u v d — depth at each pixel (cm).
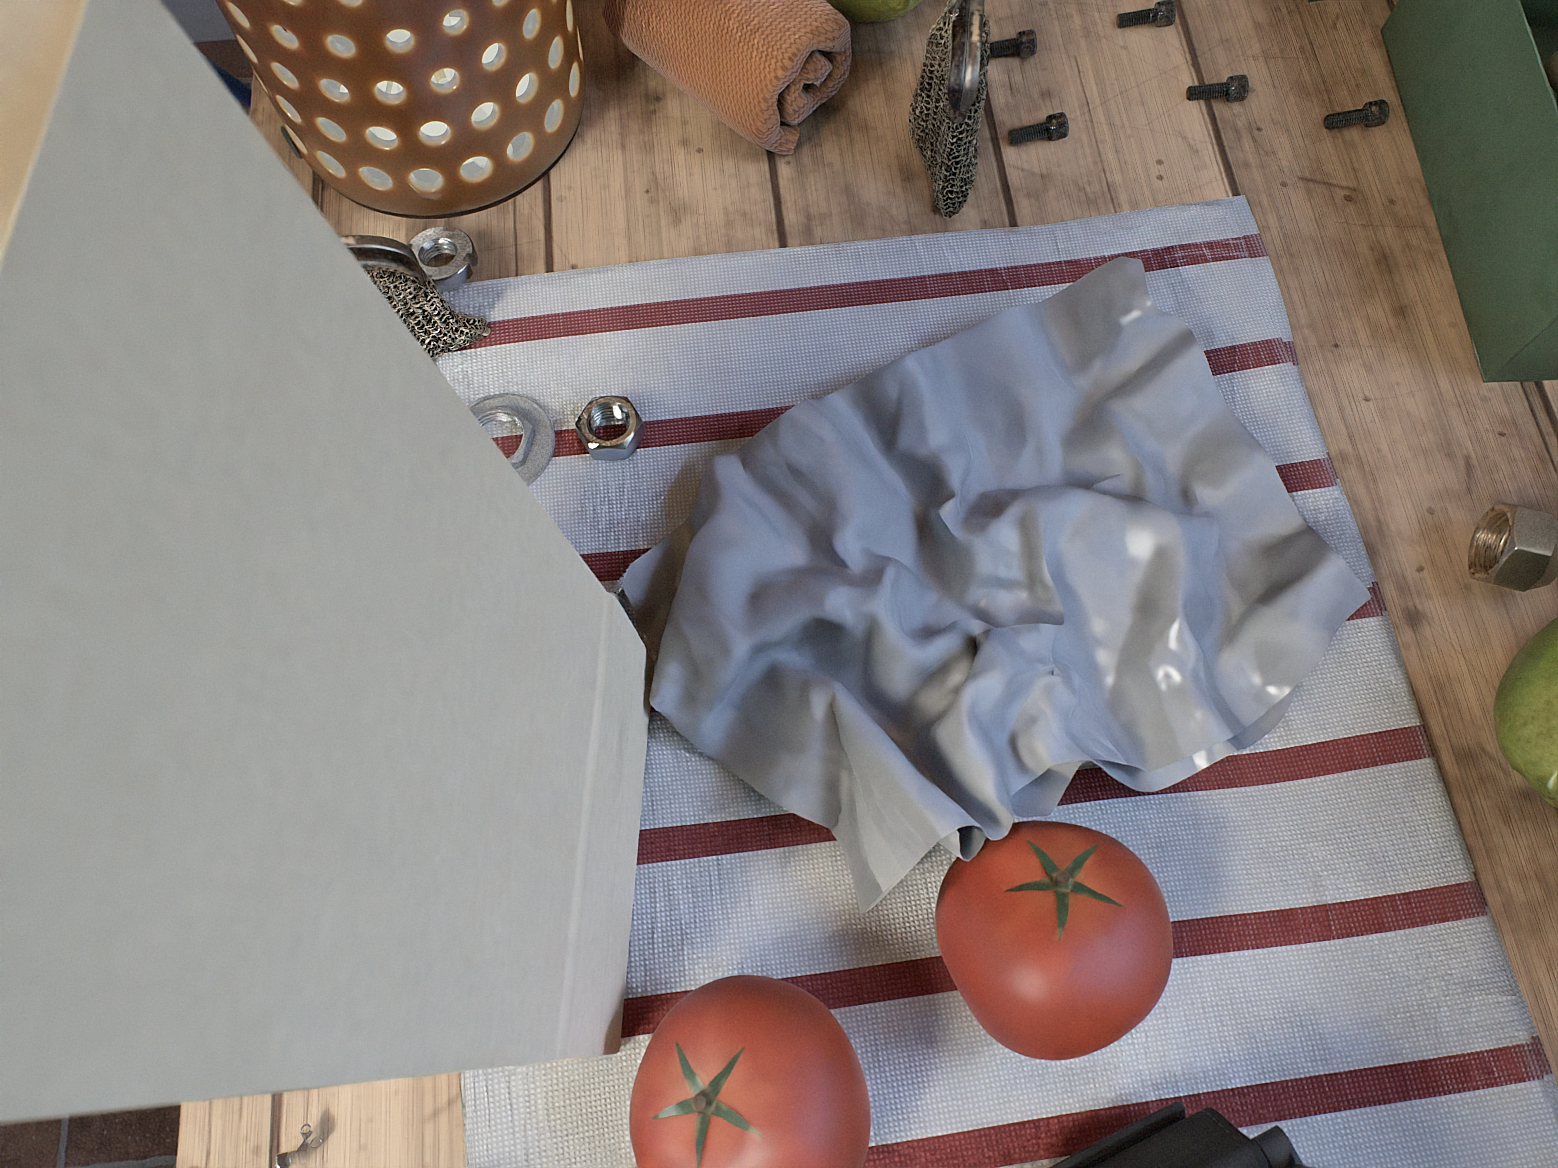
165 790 13.5
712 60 42.9
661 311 43.3
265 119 47.0
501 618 24.0
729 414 41.9
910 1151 33.3
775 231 45.0
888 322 43.2
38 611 11.6
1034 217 45.3
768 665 36.5
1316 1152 33.3
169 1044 13.5
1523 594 39.7
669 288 43.6
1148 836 36.5
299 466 16.3
